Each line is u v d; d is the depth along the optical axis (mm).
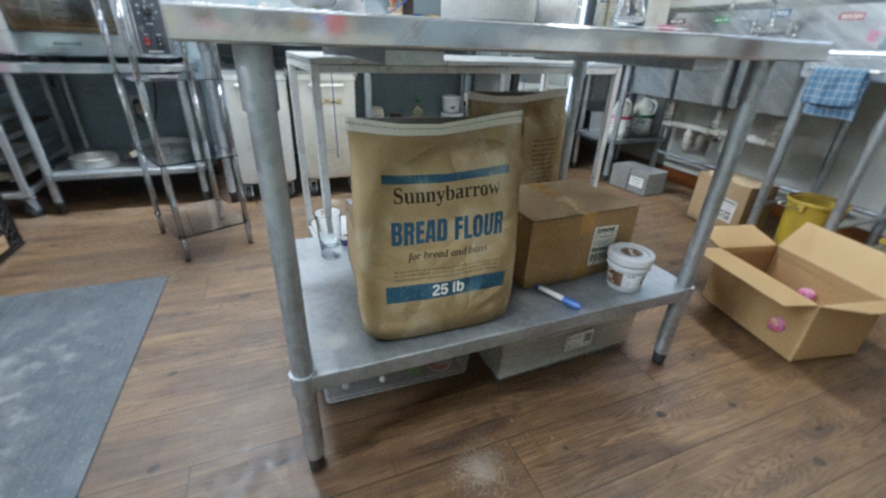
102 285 1555
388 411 1081
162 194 2450
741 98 931
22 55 1883
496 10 610
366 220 783
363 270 827
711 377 1237
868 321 1288
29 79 2355
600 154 1794
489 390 1159
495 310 962
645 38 682
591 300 1079
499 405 1113
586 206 1136
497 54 2900
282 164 618
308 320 960
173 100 2646
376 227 785
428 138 796
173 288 1561
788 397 1176
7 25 1766
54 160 2556
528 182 1370
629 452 997
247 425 1027
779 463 985
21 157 2208
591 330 1261
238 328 1364
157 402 1081
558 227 1064
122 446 964
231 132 1691
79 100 2476
